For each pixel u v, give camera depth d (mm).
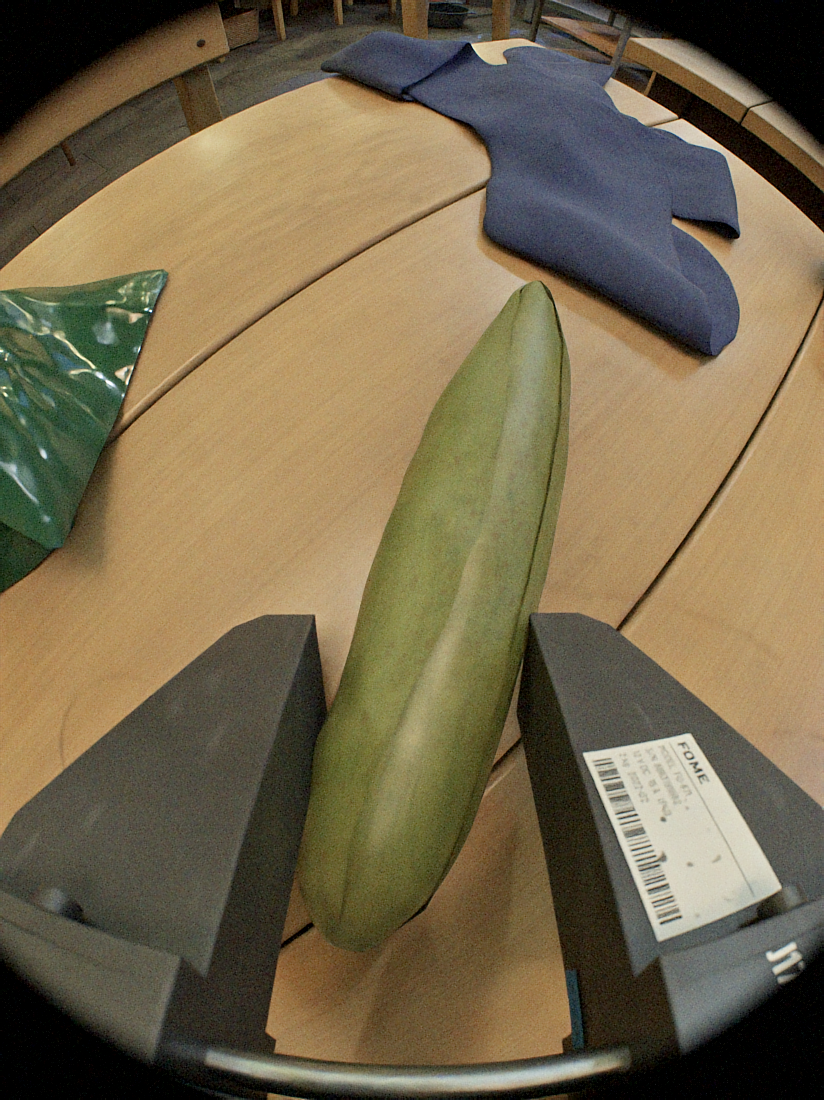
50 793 52
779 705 126
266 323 146
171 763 61
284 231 157
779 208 194
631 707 70
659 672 77
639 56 283
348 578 129
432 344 147
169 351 143
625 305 150
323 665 124
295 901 108
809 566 137
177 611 124
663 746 61
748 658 129
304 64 1298
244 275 151
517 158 169
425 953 106
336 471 136
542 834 75
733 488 142
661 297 142
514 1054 95
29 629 120
